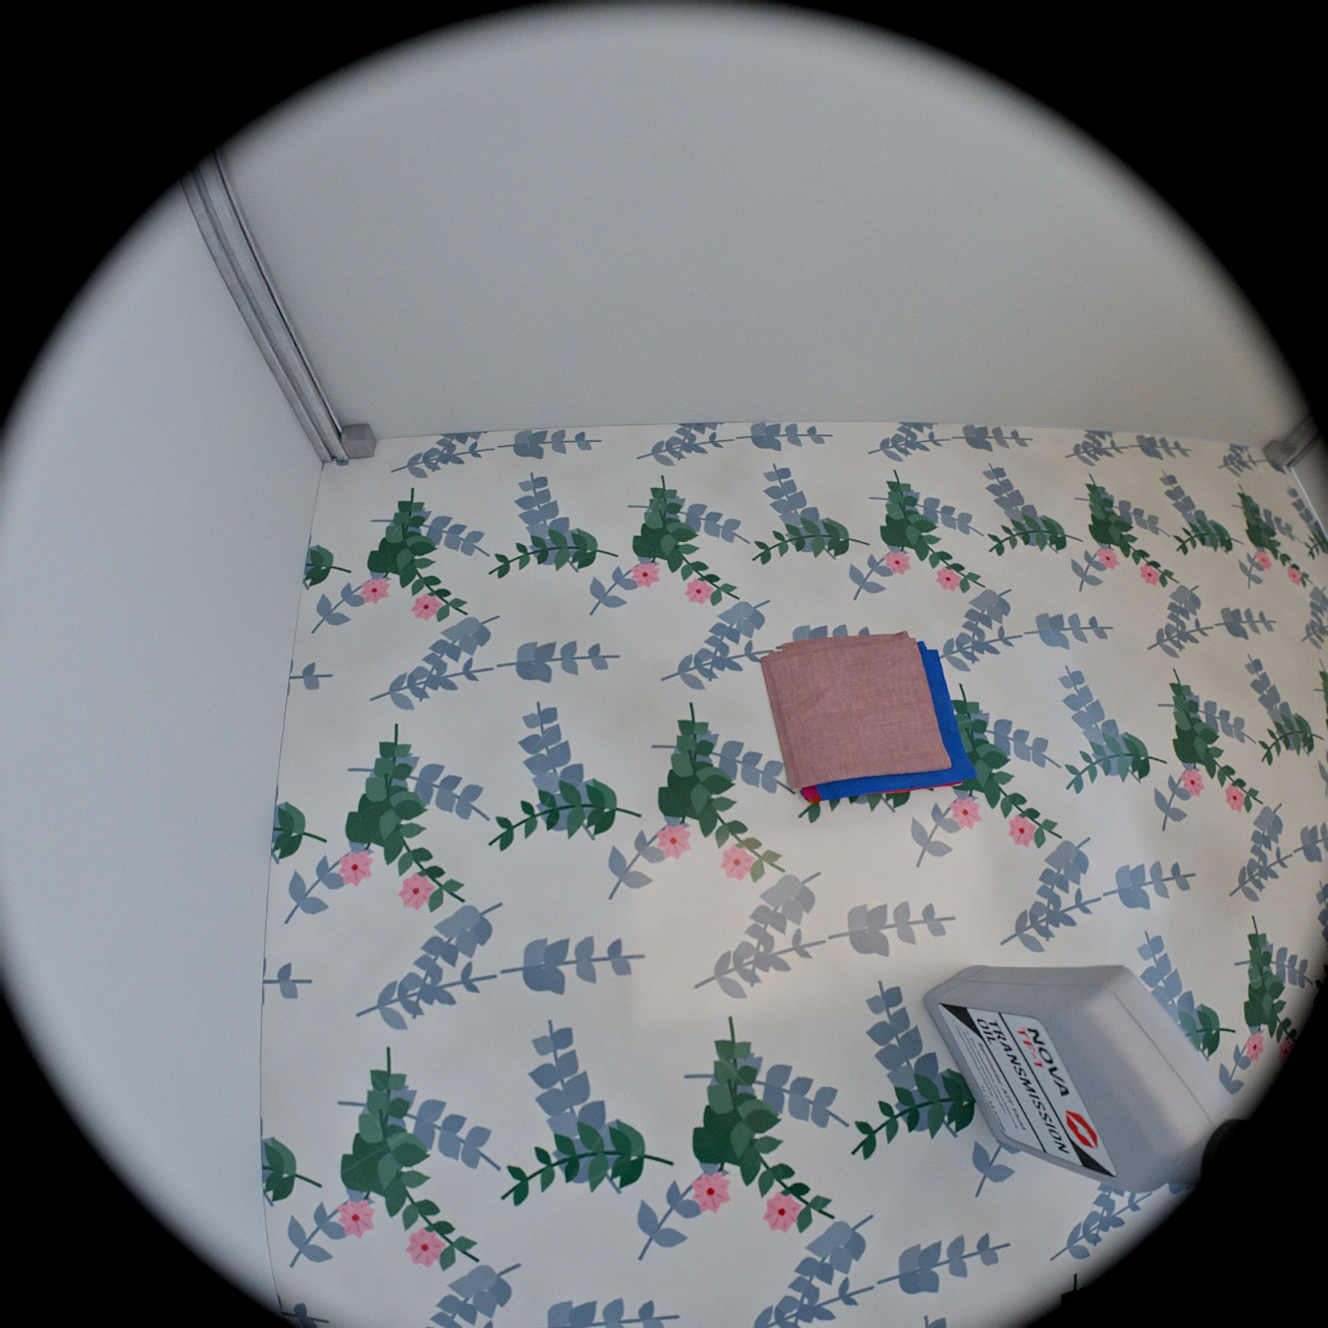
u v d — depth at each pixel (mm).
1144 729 615
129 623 362
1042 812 576
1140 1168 296
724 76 391
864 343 635
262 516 539
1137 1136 293
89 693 324
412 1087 463
